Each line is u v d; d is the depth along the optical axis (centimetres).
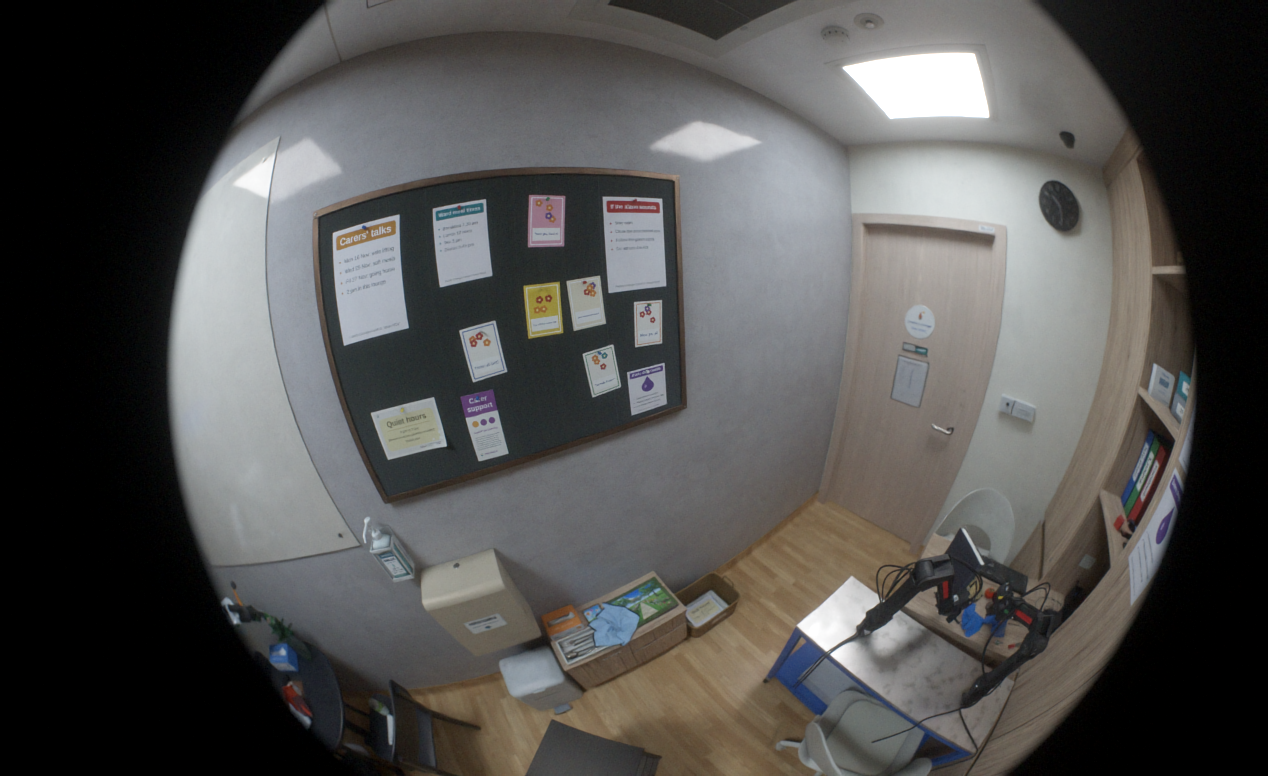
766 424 164.8
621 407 106.8
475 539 85.0
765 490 185.7
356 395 53.7
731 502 166.3
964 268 125.9
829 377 197.5
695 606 160.8
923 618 74.6
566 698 95.2
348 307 47.9
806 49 64.8
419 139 46.9
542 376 87.5
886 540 191.7
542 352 85.8
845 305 188.7
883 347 184.5
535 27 47.5
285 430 37.4
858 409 210.2
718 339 127.5
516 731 71.5
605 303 93.5
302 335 39.8
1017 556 97.5
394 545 63.1
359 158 37.3
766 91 102.0
